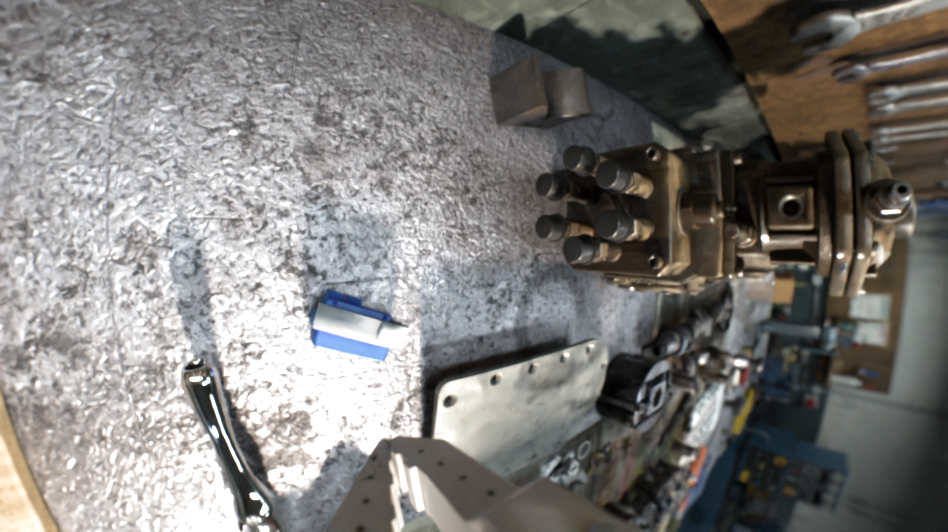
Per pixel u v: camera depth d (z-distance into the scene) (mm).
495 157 244
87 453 95
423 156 210
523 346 267
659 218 189
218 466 136
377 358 173
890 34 124
